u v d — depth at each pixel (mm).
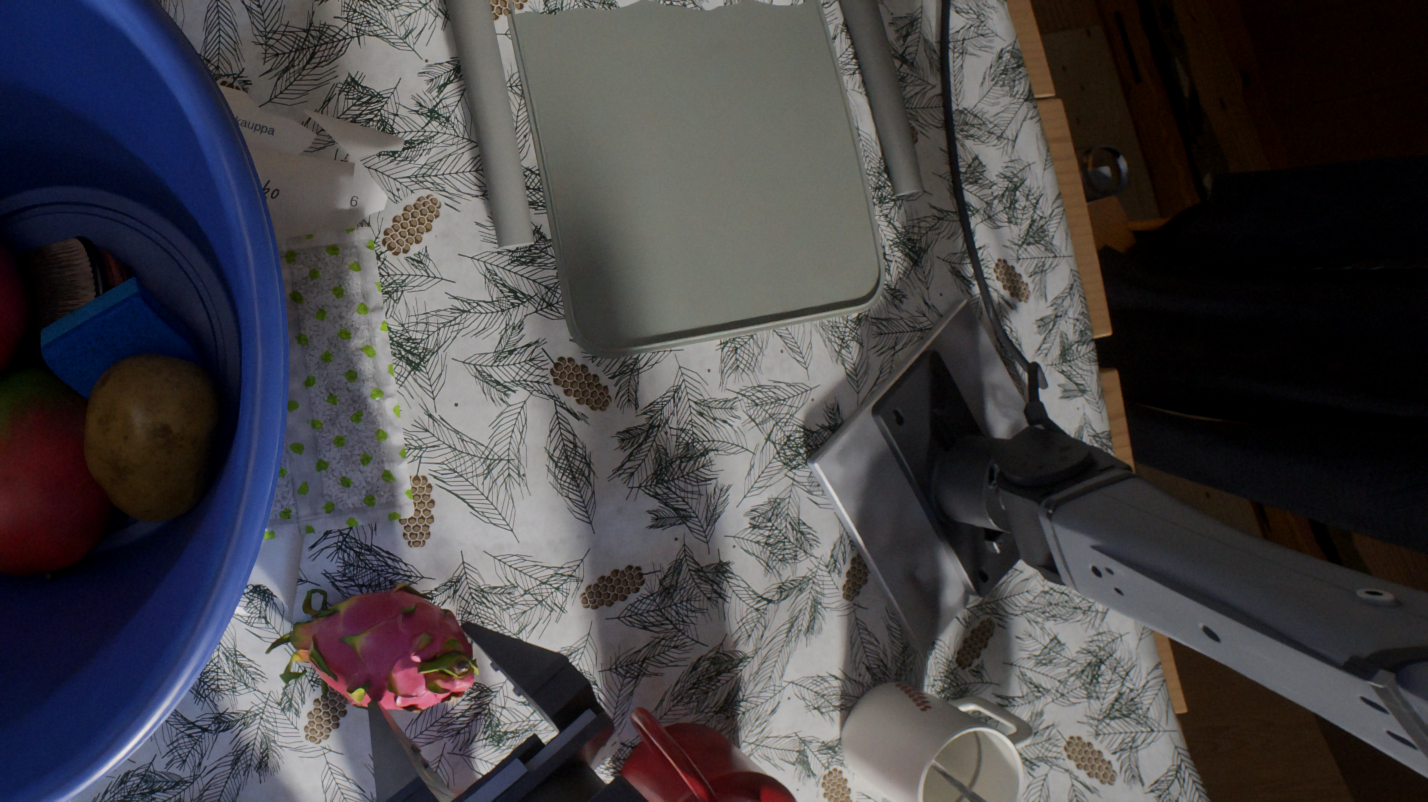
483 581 517
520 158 536
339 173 535
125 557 470
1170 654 508
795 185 532
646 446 522
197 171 271
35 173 497
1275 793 1212
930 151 536
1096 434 520
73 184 520
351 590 517
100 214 528
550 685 353
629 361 527
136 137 364
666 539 517
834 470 507
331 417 520
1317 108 1306
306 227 533
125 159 428
